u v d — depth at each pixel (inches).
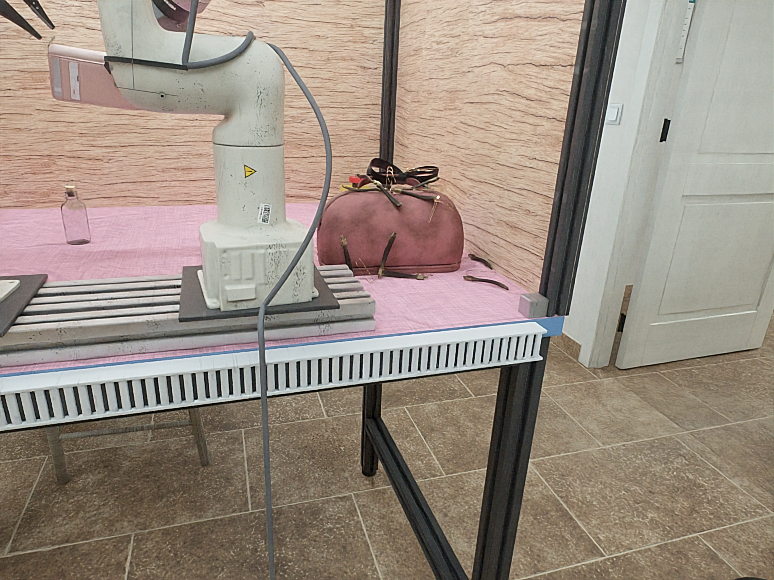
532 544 57.59
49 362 21.91
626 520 61.48
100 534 56.27
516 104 32.12
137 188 48.46
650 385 90.85
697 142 82.83
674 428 79.22
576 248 27.71
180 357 23.08
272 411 78.71
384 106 51.70
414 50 46.53
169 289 25.92
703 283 94.42
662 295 92.27
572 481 67.30
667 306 93.47
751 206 91.50
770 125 86.31
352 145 53.20
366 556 55.15
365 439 64.20
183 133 48.02
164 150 48.03
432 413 80.08
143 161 47.82
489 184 35.90
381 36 50.36
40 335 21.40
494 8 33.68
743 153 86.81
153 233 40.84
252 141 22.59
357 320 25.77
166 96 20.85
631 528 60.37
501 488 33.05
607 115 86.70
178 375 22.15
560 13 27.66
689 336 97.85
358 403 81.72
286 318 24.50
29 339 21.32
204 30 45.68
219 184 23.64
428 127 44.88
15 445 69.02
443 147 42.36
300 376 24.00
